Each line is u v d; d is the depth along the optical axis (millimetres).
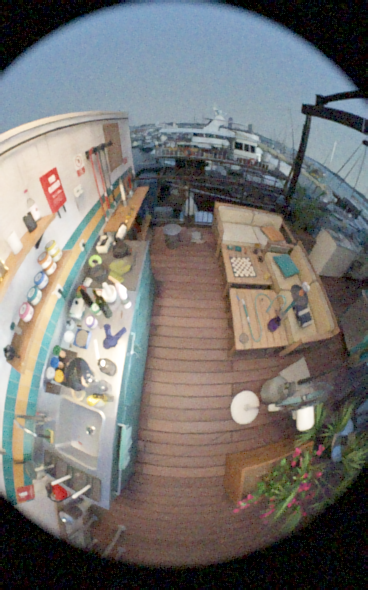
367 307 1035
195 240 2943
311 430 529
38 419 532
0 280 417
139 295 1423
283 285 1915
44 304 692
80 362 836
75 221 1186
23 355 505
